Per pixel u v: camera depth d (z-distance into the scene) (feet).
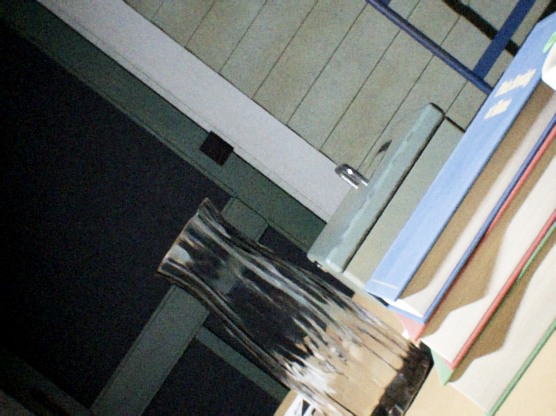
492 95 2.589
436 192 2.471
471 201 2.181
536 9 10.967
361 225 3.849
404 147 3.869
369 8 10.933
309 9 10.886
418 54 10.933
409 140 3.871
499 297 2.177
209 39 10.885
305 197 10.968
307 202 10.968
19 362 10.917
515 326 2.197
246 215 10.964
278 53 10.886
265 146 10.885
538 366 2.146
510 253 2.184
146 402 10.958
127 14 10.827
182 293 10.960
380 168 4.018
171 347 10.966
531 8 10.970
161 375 10.968
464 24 10.959
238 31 10.874
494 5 10.951
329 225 4.497
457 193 2.222
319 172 10.904
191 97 10.857
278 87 10.913
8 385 10.928
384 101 10.933
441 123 4.034
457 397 2.514
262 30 10.901
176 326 10.963
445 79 10.949
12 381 10.928
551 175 2.181
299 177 10.900
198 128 10.936
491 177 2.185
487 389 2.211
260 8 10.872
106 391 10.955
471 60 10.943
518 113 2.183
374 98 10.939
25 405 10.938
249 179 10.959
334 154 10.940
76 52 10.891
